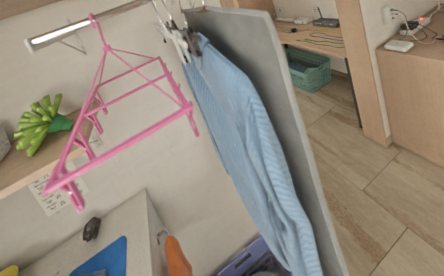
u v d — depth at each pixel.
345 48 1.260
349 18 1.160
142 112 0.714
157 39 0.716
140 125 0.715
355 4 1.098
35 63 0.593
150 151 0.734
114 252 0.566
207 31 0.496
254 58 0.320
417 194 1.020
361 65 1.207
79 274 0.539
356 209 1.048
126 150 0.703
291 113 0.302
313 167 0.312
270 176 0.268
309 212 0.376
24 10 0.544
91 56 0.644
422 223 0.923
